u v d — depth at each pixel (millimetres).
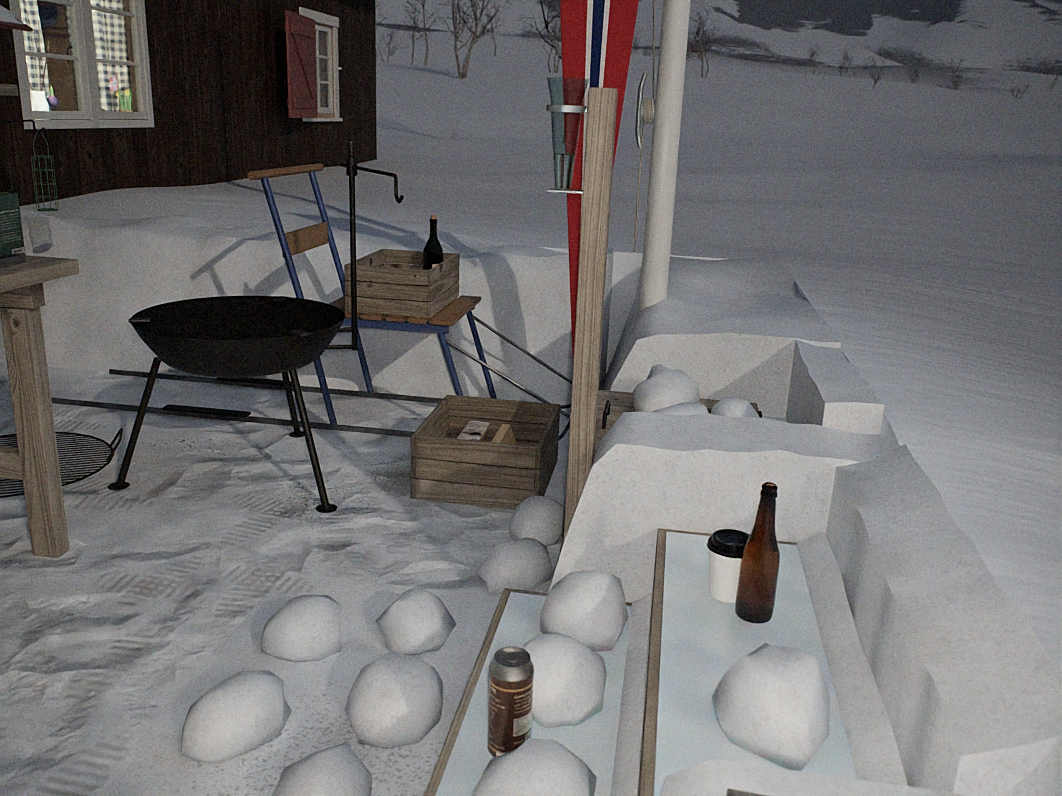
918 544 1339
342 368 3683
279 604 2093
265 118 7165
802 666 1162
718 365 2439
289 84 7094
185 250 3803
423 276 3014
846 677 1299
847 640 1375
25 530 2393
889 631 1236
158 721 1684
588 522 1817
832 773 1124
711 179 9057
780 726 1114
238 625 2002
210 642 1934
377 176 7592
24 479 2207
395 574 2246
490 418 3008
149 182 5676
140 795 1504
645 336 2495
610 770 1362
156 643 1923
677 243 4465
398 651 1890
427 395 3604
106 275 3801
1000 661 1039
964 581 1214
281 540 2398
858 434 1869
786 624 1454
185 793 1512
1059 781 877
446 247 3806
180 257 3794
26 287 2059
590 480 1790
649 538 1805
